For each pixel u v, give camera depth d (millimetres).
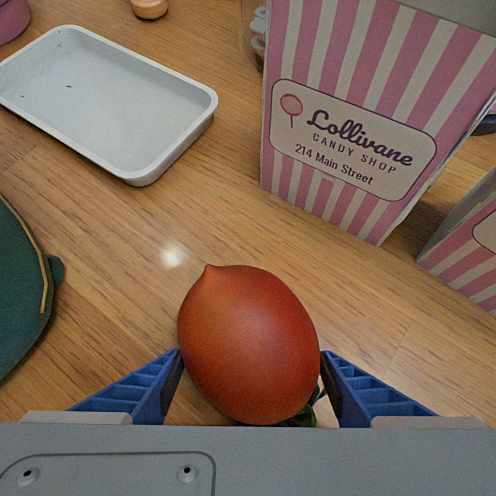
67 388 165
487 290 169
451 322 177
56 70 273
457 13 134
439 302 182
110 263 196
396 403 96
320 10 110
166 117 247
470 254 160
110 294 187
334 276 190
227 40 290
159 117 247
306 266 193
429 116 117
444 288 186
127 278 191
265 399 114
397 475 53
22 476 52
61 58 280
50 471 54
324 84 130
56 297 187
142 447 59
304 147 164
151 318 181
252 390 112
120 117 248
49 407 161
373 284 188
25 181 224
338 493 50
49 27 303
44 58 273
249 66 274
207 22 302
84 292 188
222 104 254
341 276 190
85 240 203
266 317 114
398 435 62
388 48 107
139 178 203
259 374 111
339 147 151
